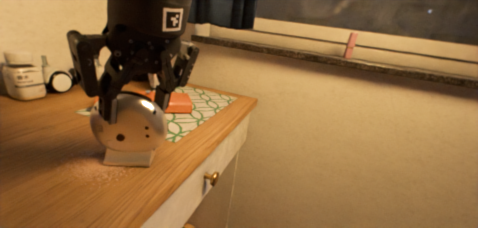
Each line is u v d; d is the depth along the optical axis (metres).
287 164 0.781
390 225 0.733
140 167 0.302
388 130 0.641
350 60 0.588
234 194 0.904
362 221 0.761
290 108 0.712
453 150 0.605
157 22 0.198
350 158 0.703
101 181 0.267
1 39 0.449
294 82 0.681
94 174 0.276
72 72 0.539
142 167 0.302
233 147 0.621
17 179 0.252
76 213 0.221
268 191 0.845
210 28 0.821
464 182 0.622
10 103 0.429
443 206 0.661
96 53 0.203
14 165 0.272
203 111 0.529
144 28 0.197
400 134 0.634
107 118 0.255
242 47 0.667
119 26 0.201
